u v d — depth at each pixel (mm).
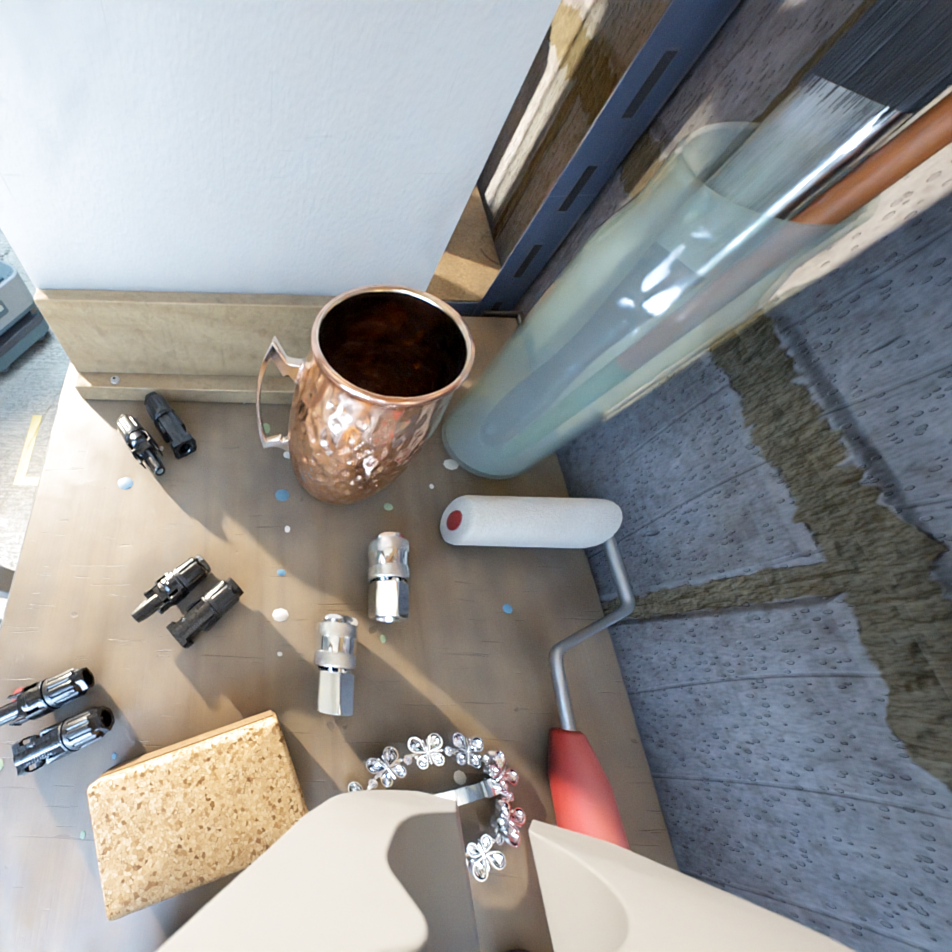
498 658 184
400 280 179
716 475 152
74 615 191
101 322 195
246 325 194
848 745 116
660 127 178
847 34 89
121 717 174
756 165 105
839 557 119
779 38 137
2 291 1228
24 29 110
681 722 162
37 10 107
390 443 141
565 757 153
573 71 229
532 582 197
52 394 1383
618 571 179
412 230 158
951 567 100
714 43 157
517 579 198
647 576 177
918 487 105
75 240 166
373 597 177
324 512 211
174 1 105
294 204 151
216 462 222
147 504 213
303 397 149
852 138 91
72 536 206
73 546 204
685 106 167
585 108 220
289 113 126
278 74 117
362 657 184
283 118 127
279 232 161
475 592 195
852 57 89
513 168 283
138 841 133
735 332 147
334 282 181
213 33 110
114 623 189
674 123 171
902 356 109
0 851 156
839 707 118
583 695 178
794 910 127
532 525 174
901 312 109
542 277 250
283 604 193
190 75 118
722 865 146
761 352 139
